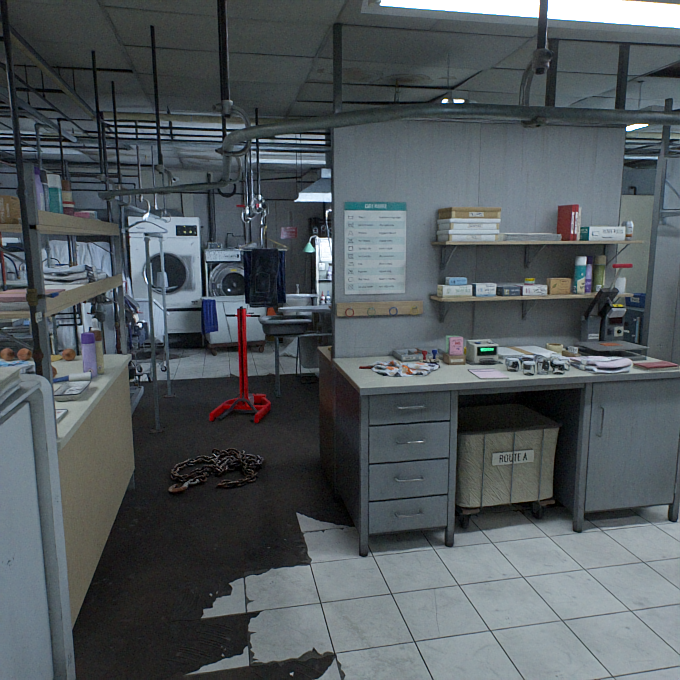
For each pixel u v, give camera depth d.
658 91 4.703
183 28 3.247
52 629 1.991
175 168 9.535
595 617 2.511
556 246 3.717
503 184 3.578
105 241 9.744
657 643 2.352
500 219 3.611
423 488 3.000
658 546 3.093
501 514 3.452
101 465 2.829
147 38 3.413
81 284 2.837
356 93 4.708
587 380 3.055
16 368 1.724
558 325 3.810
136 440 4.767
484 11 2.307
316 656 2.284
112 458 3.101
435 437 2.967
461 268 3.611
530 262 3.641
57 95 4.755
